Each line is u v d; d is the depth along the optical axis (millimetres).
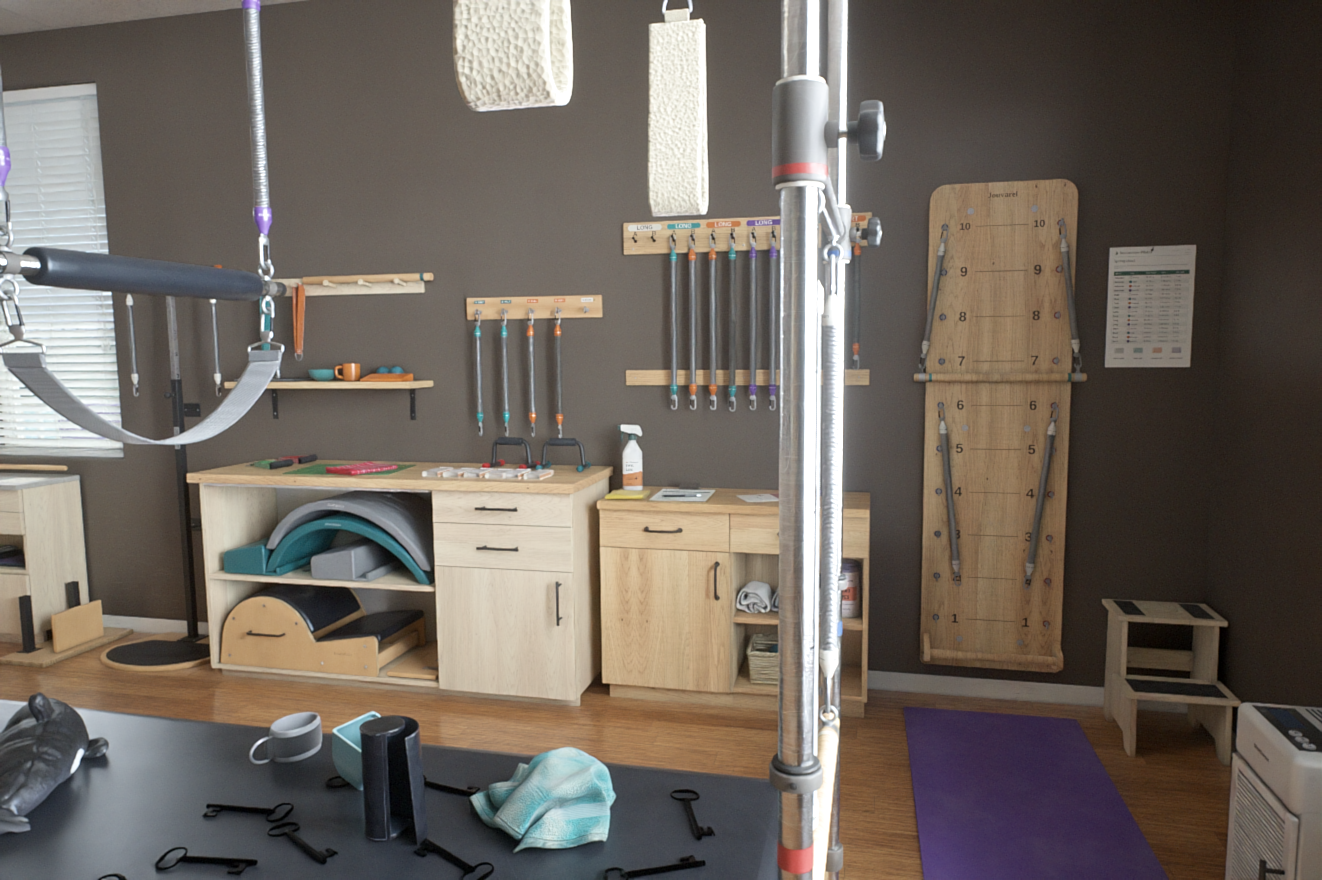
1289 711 1947
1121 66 3135
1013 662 3312
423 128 3767
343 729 1464
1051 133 3209
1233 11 3039
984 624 3406
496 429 3834
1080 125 3185
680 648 3348
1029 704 3394
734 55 3438
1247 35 2949
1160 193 3148
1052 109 3200
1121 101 3146
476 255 3772
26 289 4404
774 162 734
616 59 3546
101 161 4161
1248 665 2863
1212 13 3054
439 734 3178
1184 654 3178
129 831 1336
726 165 3490
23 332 1074
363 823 1353
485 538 3355
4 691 3624
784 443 755
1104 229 3202
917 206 3341
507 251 3738
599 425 3724
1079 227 3220
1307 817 1738
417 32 3728
